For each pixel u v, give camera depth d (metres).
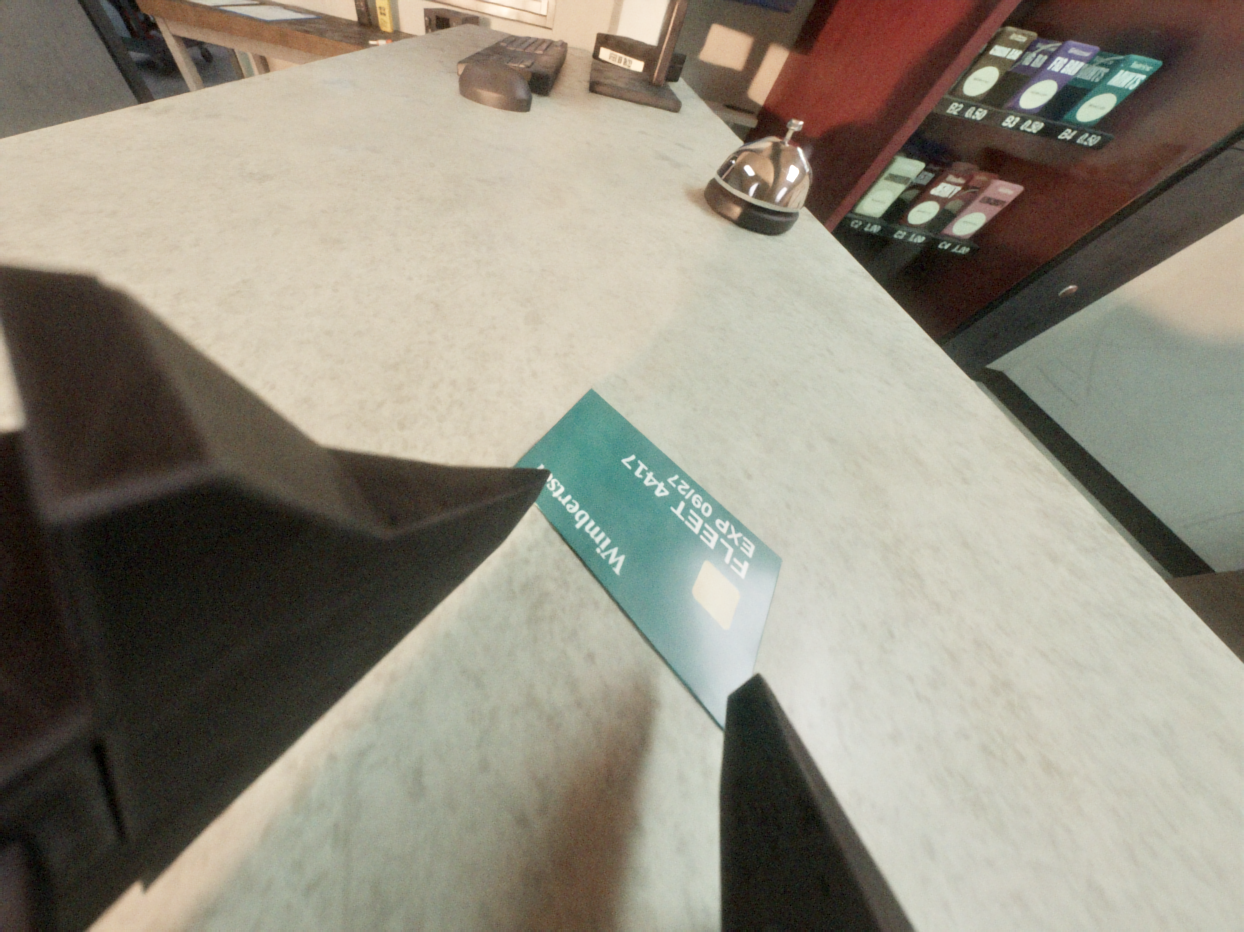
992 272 0.997
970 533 0.117
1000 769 0.078
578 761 0.069
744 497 0.113
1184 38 0.746
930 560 0.109
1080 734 0.085
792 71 1.170
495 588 0.086
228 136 0.233
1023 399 1.836
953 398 0.165
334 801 0.062
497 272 0.176
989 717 0.084
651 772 0.070
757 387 0.149
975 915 0.064
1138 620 0.106
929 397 0.162
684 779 0.070
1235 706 0.094
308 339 0.129
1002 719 0.084
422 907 0.056
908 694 0.085
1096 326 1.642
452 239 0.190
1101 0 0.879
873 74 0.841
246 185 0.195
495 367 0.134
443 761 0.067
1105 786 0.079
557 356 0.143
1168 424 1.415
